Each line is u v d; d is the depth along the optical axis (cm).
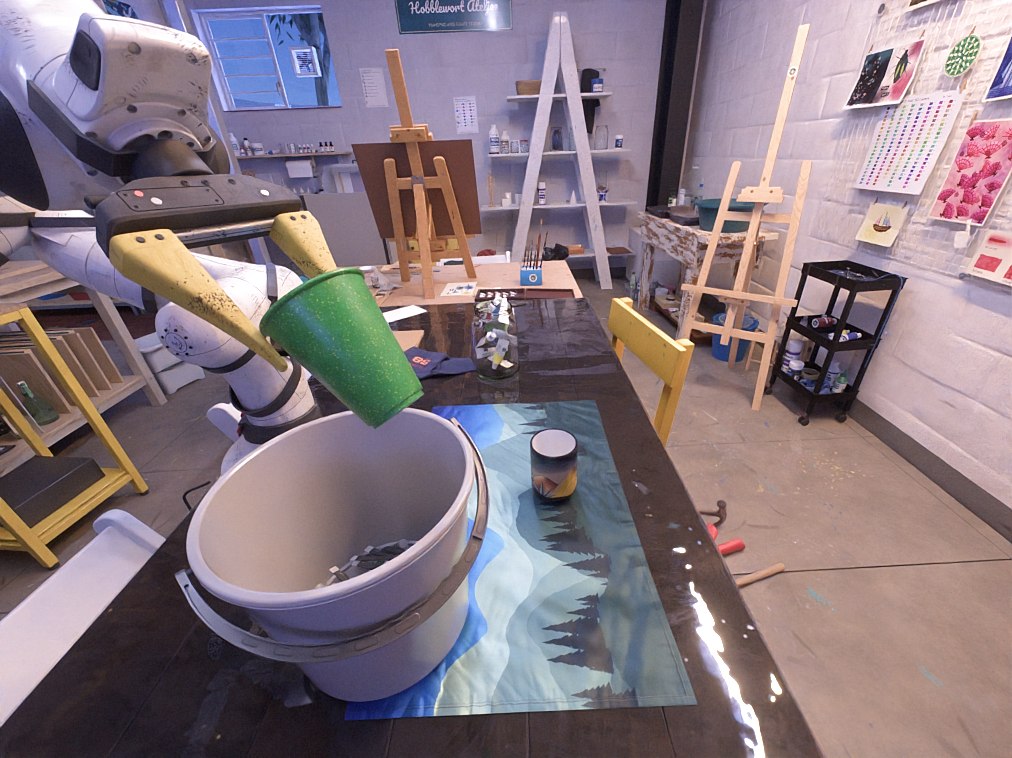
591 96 355.1
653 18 355.4
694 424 217.0
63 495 159.8
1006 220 144.2
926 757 97.5
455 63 366.6
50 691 48.7
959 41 153.9
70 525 156.4
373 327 29.3
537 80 345.4
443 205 186.0
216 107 168.6
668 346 109.2
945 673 112.6
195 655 51.7
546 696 46.4
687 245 270.1
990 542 148.1
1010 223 143.0
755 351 289.9
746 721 43.8
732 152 320.6
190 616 56.2
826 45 221.4
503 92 378.4
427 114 384.5
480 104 382.2
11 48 26.6
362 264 241.8
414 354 124.5
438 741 43.3
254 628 54.5
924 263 172.0
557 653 50.3
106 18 23.9
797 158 248.9
